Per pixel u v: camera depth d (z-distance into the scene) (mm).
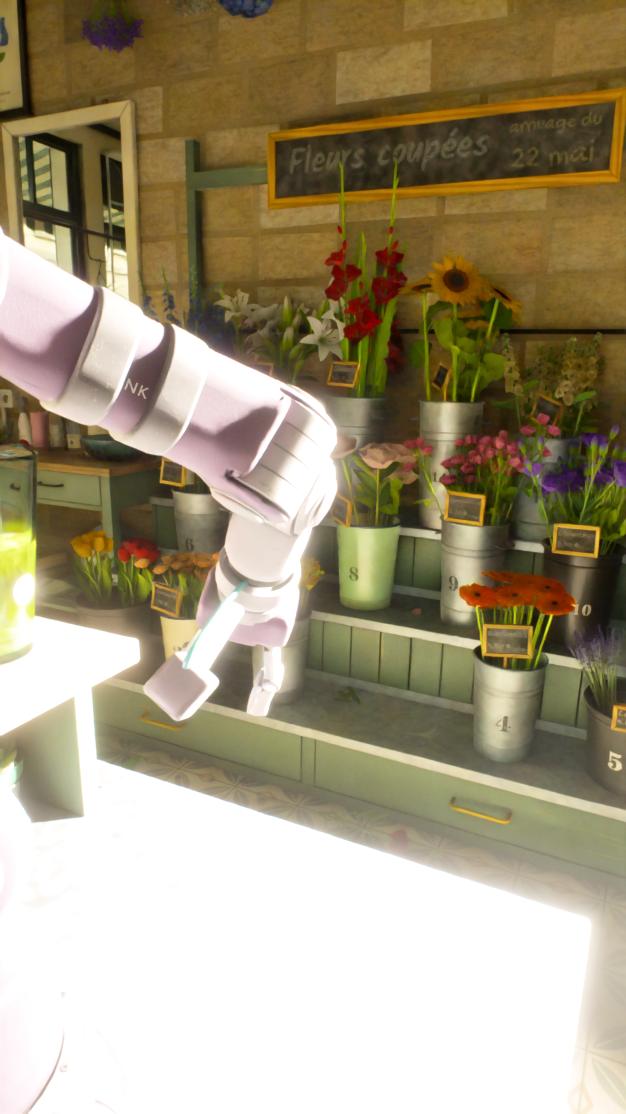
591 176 1955
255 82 2395
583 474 1893
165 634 2092
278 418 262
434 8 2106
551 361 2104
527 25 2012
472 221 2200
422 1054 427
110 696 2157
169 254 2695
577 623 1811
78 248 2848
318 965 491
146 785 698
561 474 1864
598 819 1570
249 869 584
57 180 2817
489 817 1643
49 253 2917
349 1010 456
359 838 1746
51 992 256
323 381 2540
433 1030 443
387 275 2030
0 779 243
